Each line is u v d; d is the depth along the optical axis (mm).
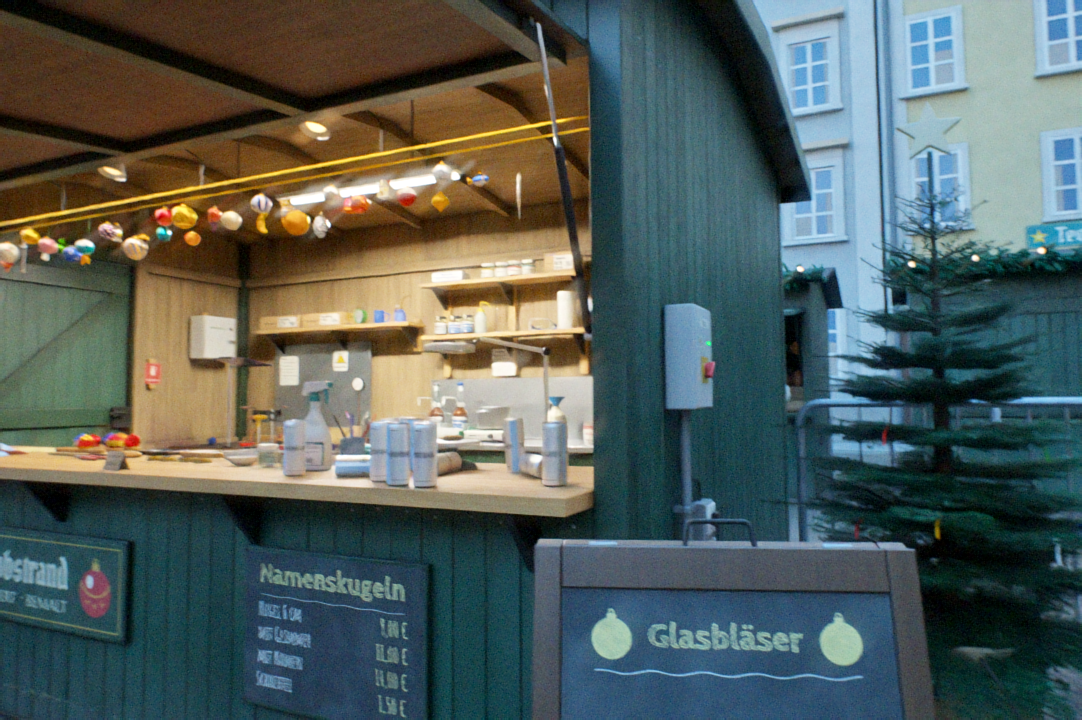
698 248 2369
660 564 1064
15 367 4294
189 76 1722
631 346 1723
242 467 2348
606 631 1051
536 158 4045
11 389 4250
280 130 3749
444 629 1863
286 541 2103
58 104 1974
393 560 1928
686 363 1946
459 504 1677
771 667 1018
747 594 1047
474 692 1817
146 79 1825
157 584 2325
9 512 2680
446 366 4915
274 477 2034
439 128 3739
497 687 1790
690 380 1939
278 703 2057
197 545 2257
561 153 1637
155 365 5054
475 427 4577
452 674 1848
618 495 1676
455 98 3387
